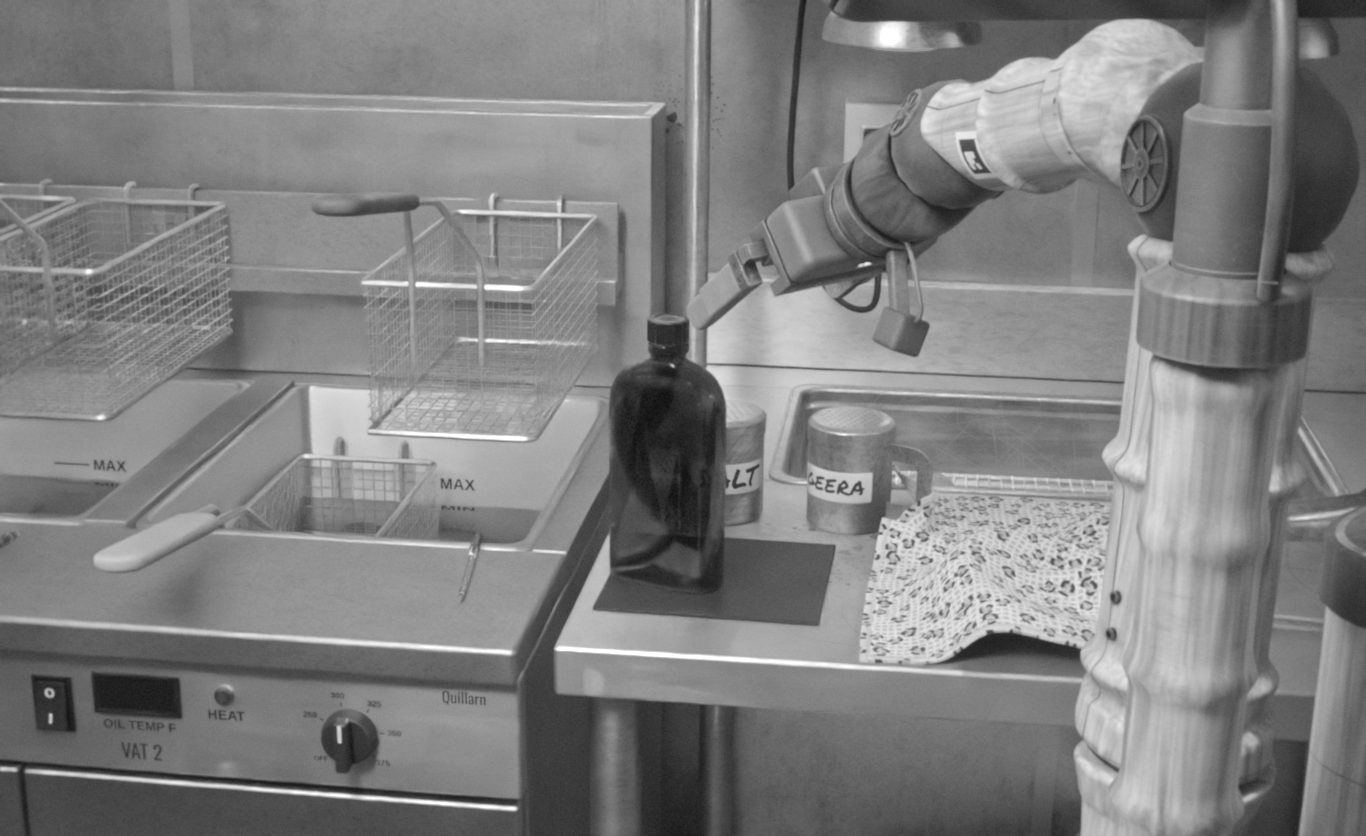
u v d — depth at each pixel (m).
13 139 2.033
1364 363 2.020
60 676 1.446
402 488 1.998
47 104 2.016
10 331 1.826
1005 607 1.366
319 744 1.435
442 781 1.430
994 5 0.658
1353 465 1.798
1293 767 2.191
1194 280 0.637
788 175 1.972
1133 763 0.698
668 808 2.313
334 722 1.412
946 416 2.012
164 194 1.992
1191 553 0.660
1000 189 1.070
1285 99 0.598
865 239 1.180
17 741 1.470
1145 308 0.651
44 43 2.138
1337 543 0.741
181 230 1.849
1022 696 1.349
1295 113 0.600
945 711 1.360
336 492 2.009
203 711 1.440
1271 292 0.622
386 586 1.492
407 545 1.577
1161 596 0.672
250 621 1.423
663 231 2.054
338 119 1.979
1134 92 0.863
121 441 2.069
